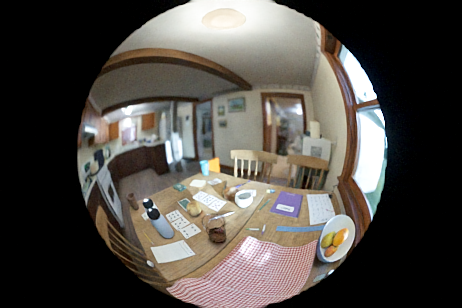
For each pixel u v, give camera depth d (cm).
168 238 24.6
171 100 219.7
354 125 19.3
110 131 112.6
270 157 94.8
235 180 82.2
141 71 48.6
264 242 24.8
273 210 45.6
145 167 274.1
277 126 382.1
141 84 82.3
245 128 244.8
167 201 51.3
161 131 338.6
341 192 30.1
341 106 31.6
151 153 217.9
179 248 20.9
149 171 262.4
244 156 107.8
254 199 57.9
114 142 152.4
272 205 50.3
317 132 74.4
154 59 36.5
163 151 244.5
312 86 107.2
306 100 150.0
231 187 61.1
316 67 48.8
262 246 23.0
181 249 20.7
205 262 17.3
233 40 51.1
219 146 297.8
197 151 368.1
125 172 183.6
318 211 32.7
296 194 54.5
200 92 244.7
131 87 66.5
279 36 28.7
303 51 36.5
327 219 22.9
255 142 239.5
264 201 54.9
